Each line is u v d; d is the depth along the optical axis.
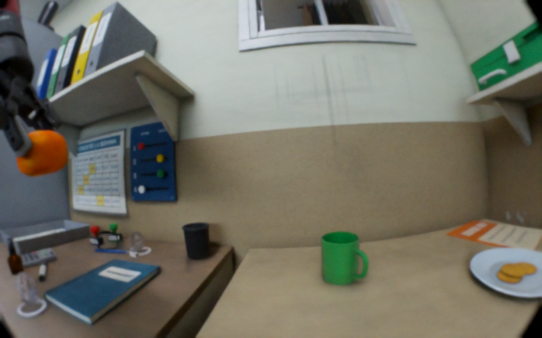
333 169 0.557
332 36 0.565
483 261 0.225
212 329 0.220
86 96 0.476
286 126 0.583
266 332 0.215
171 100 0.586
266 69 0.601
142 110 0.666
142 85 0.450
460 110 0.495
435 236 0.439
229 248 0.564
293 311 0.259
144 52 0.367
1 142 0.370
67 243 0.485
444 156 0.502
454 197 0.489
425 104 0.519
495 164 0.427
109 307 0.223
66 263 0.344
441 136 0.506
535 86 0.181
